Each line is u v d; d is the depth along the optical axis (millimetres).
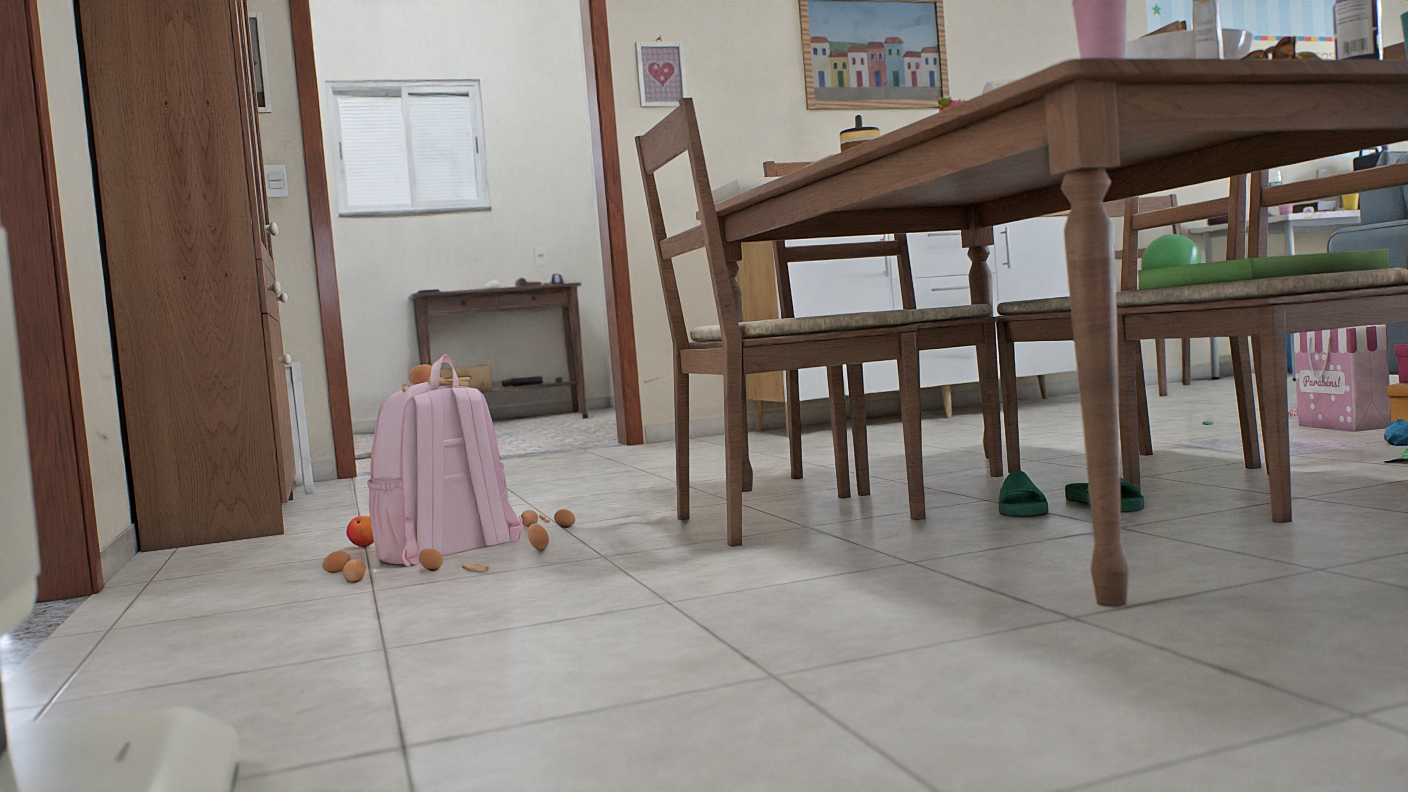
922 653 1423
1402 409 2920
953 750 1100
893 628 1549
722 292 2203
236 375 2840
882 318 2311
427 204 6732
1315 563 1709
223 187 2817
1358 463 2596
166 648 1775
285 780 1167
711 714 1262
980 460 3194
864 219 3065
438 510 2355
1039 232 4607
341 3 6504
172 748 1091
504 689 1418
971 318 2807
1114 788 983
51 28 2438
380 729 1303
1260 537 1918
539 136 6907
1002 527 2195
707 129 4587
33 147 2214
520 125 6866
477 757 1188
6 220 2202
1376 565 1666
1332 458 2701
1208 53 1640
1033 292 4606
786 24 4688
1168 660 1315
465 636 1698
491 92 6803
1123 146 2208
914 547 2076
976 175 2488
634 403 4506
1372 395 3136
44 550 2241
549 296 6653
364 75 6558
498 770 1146
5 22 2192
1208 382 5234
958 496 2606
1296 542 1858
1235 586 1616
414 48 6647
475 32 6761
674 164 4545
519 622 1757
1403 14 1806
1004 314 2854
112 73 2727
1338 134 2030
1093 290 1527
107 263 2814
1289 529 1961
